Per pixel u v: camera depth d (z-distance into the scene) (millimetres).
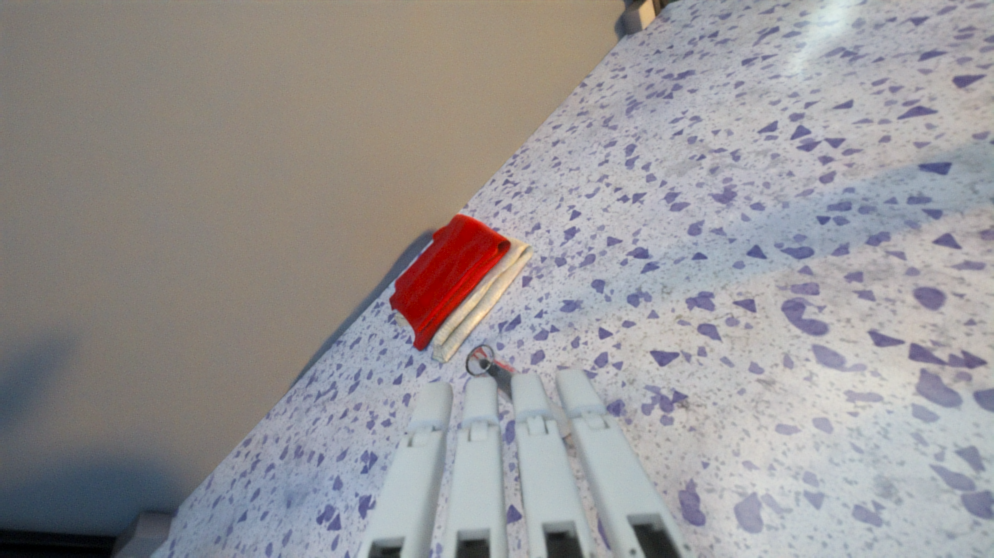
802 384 203
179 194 363
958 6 303
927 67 283
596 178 424
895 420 175
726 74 413
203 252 390
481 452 103
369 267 507
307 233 444
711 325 249
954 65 272
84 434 385
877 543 156
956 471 157
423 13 435
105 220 339
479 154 548
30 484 374
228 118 364
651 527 81
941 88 267
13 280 319
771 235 266
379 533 80
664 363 250
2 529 373
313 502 346
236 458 466
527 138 590
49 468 379
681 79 456
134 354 386
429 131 490
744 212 290
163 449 434
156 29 317
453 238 467
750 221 282
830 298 221
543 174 494
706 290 267
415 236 532
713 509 190
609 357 275
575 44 581
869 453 173
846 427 183
